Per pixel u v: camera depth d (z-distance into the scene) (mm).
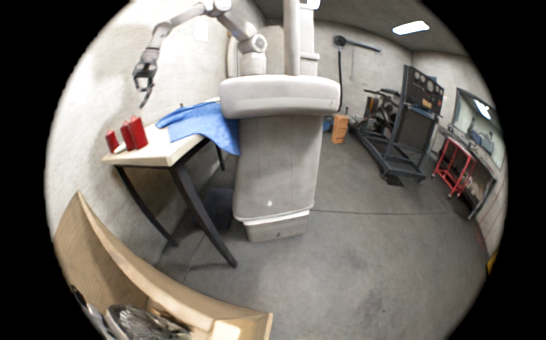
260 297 637
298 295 643
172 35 452
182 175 332
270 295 648
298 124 545
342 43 2213
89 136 215
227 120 445
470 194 700
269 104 417
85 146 201
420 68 1599
